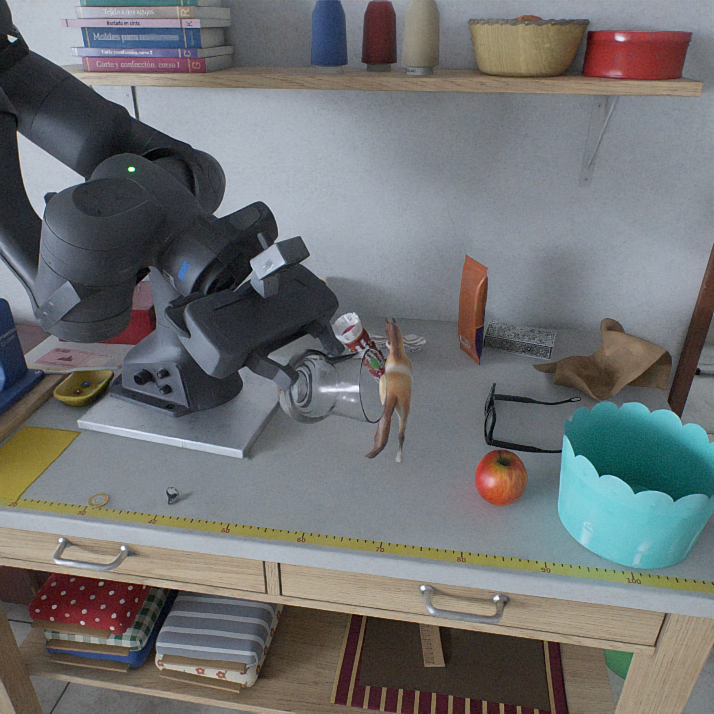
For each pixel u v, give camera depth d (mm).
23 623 1601
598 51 946
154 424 974
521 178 1187
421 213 1250
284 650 1200
